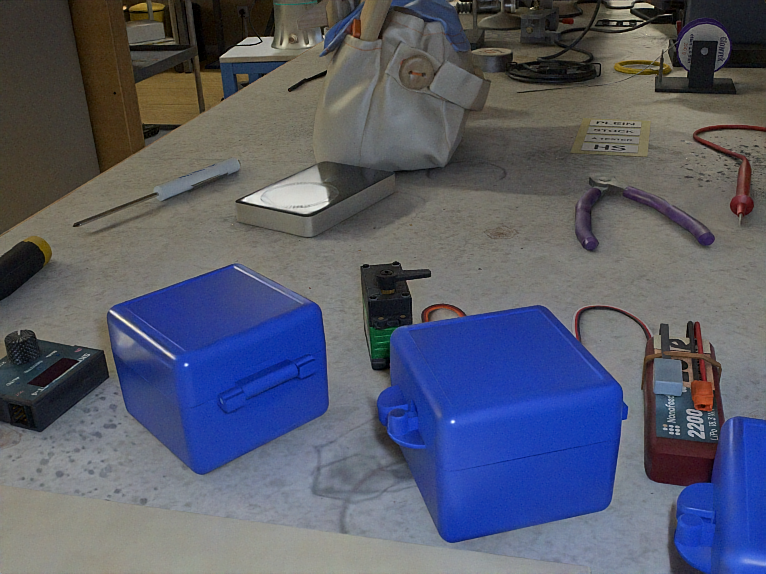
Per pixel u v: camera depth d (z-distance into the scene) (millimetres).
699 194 593
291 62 1098
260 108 877
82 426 365
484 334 313
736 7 1038
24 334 389
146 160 725
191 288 360
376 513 308
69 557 280
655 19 1155
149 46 3421
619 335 418
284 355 334
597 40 1153
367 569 270
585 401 275
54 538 289
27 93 2444
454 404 272
